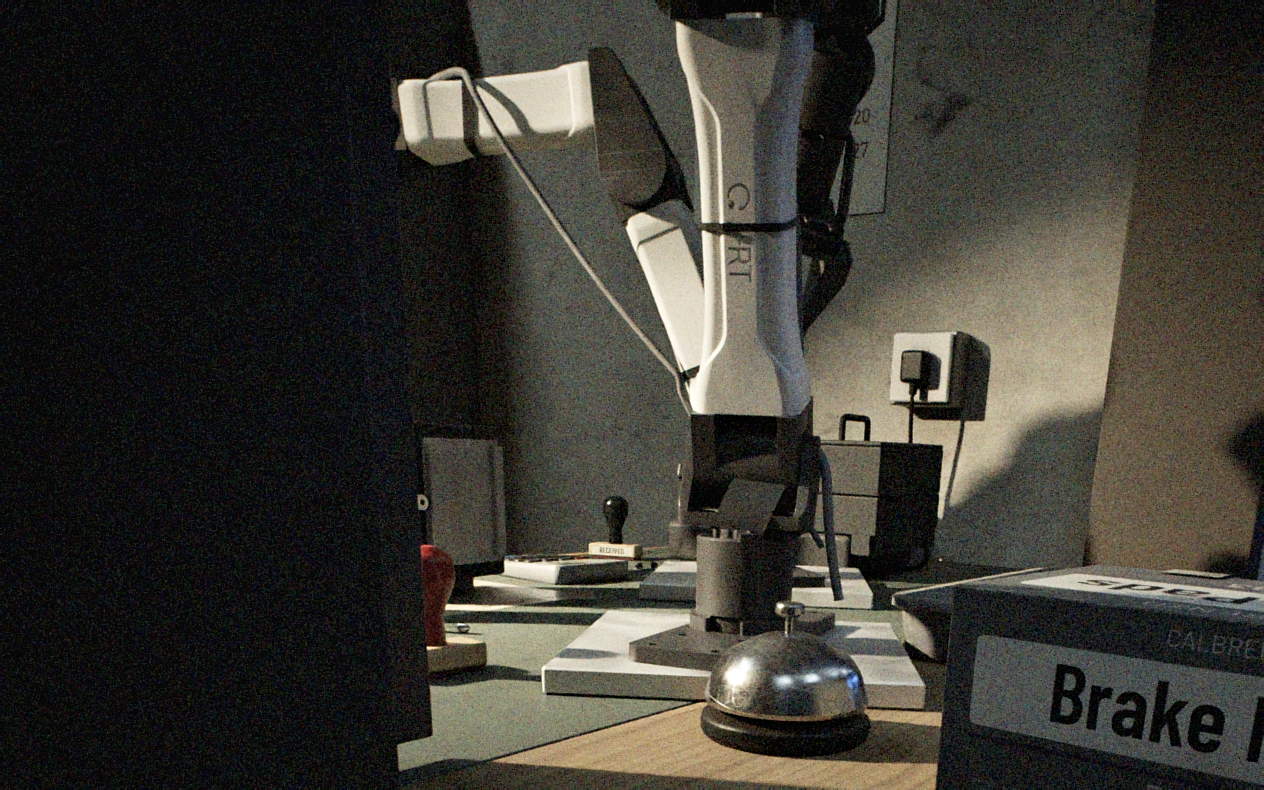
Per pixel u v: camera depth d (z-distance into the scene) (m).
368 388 0.195
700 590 0.660
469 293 1.806
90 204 0.151
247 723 0.188
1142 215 1.029
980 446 1.397
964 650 0.413
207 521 0.175
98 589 0.163
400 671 0.430
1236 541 1.054
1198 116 0.984
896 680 0.587
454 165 1.730
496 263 1.775
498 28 1.657
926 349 1.350
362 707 0.208
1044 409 1.340
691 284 0.961
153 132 0.156
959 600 0.410
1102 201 1.245
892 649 0.681
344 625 0.201
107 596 0.164
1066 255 1.281
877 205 1.392
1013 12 1.248
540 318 1.752
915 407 1.433
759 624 0.648
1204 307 1.019
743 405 0.623
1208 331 1.022
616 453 1.733
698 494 0.659
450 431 0.871
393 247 0.388
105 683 0.166
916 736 0.535
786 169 0.566
